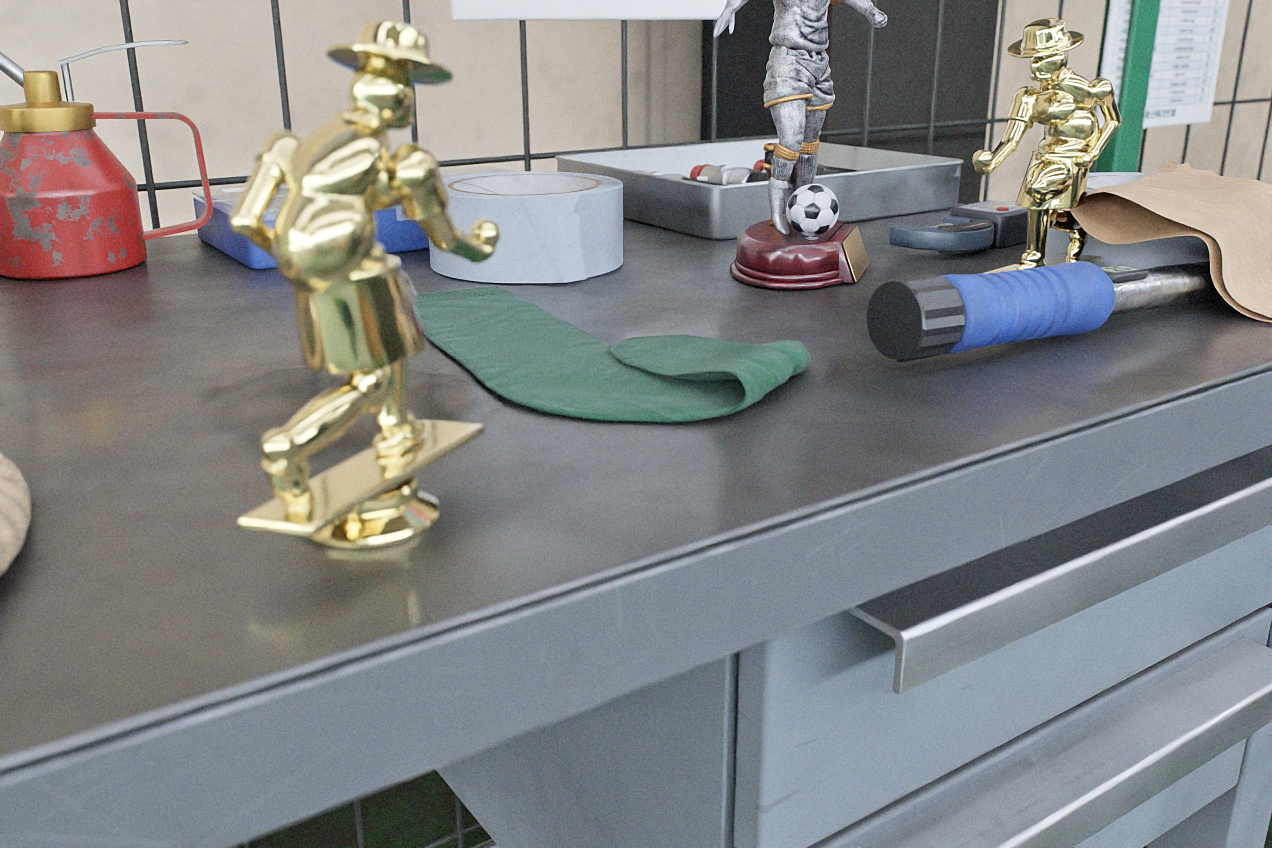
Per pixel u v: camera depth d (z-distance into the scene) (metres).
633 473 0.346
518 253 0.588
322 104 1.255
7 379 0.439
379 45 0.284
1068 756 0.509
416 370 0.449
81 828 0.226
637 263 0.644
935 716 0.459
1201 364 0.453
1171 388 0.423
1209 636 0.592
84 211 0.603
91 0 1.101
